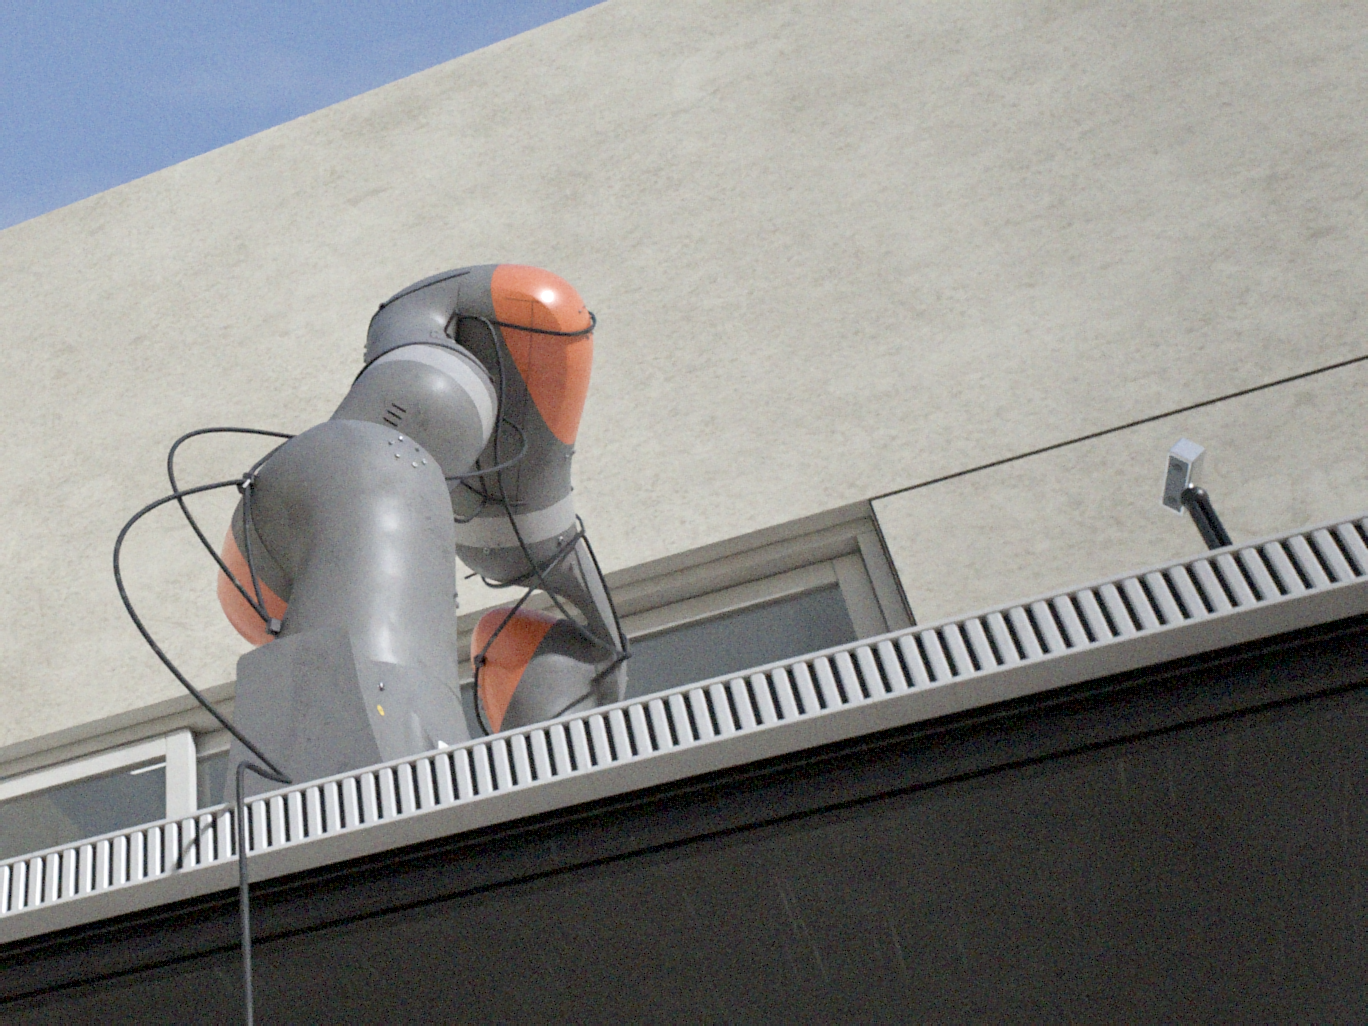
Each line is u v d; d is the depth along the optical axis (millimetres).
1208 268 2795
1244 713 1019
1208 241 2827
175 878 1167
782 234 3220
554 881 1129
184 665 3155
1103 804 1148
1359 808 1157
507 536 1879
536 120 3719
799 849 1180
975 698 1043
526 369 1821
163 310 3832
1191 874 1211
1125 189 2962
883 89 3350
